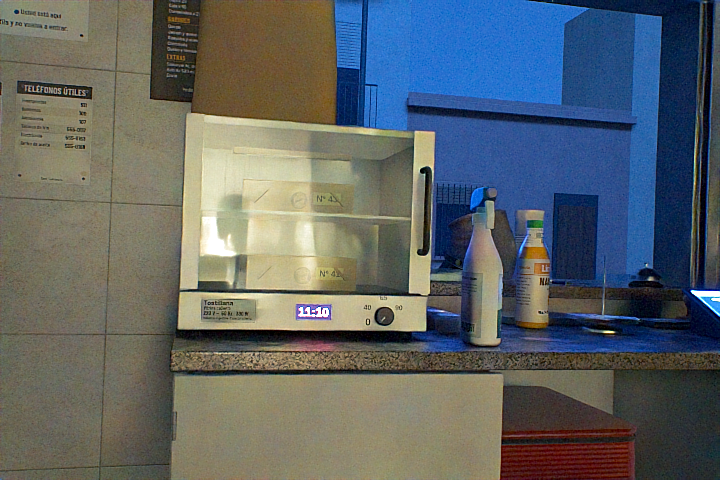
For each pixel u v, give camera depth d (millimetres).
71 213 1479
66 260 1477
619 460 1250
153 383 1517
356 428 1036
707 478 1424
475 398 1079
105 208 1494
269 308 1145
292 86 1201
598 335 1360
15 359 1454
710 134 1793
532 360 1099
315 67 1214
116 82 1500
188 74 1525
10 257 1452
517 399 1432
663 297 1735
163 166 1521
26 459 1460
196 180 1104
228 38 1176
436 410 1065
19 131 1454
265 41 1182
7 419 1451
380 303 1187
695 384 1465
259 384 1004
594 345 1205
